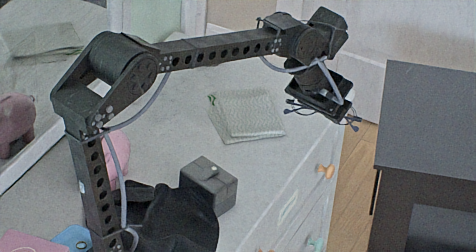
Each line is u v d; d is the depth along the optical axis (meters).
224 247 2.073
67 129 1.551
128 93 1.531
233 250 2.069
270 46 1.792
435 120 2.965
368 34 3.570
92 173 1.593
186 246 2.037
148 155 2.269
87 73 1.565
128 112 2.378
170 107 2.402
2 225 2.080
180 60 1.627
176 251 2.041
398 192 2.885
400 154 2.840
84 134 1.537
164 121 2.362
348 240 3.295
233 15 3.940
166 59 1.598
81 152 1.562
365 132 3.714
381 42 3.562
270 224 2.273
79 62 1.542
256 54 1.771
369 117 3.735
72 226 2.066
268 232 2.278
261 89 2.458
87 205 1.655
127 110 2.383
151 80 1.556
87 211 1.668
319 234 2.695
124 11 2.297
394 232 2.965
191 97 2.436
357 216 3.382
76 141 1.547
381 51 3.580
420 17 3.447
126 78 1.512
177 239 2.041
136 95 1.546
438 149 2.867
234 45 1.713
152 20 2.564
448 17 3.401
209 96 2.440
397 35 3.520
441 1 3.384
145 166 2.242
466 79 3.126
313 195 2.487
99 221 1.659
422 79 3.112
